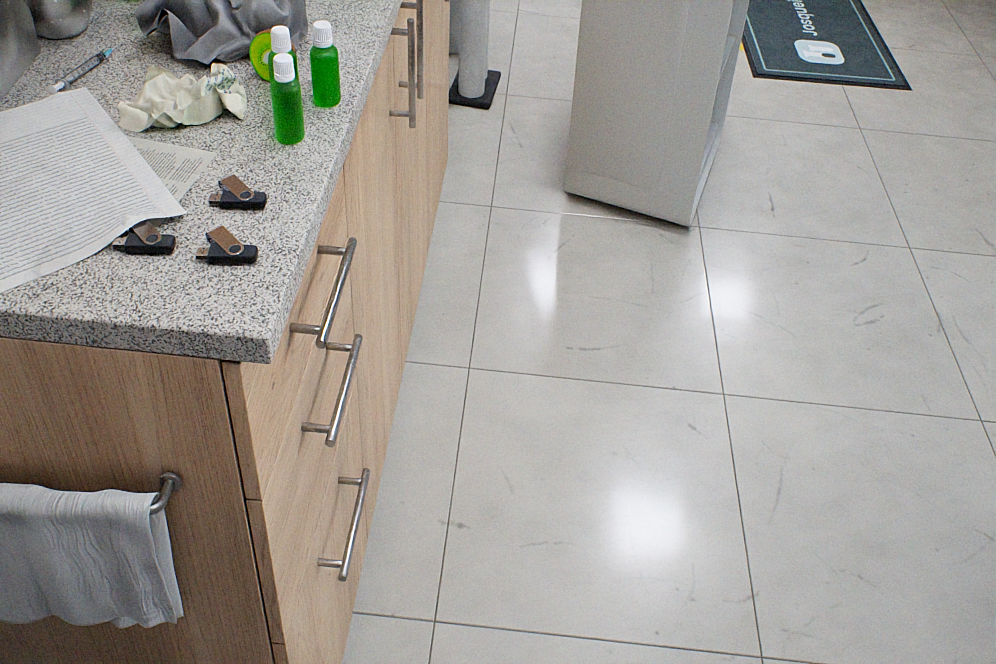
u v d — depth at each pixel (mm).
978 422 2062
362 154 1297
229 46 1118
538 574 1711
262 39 1078
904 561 1780
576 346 2167
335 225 1155
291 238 887
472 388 2048
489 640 1609
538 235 2474
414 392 2029
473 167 2697
